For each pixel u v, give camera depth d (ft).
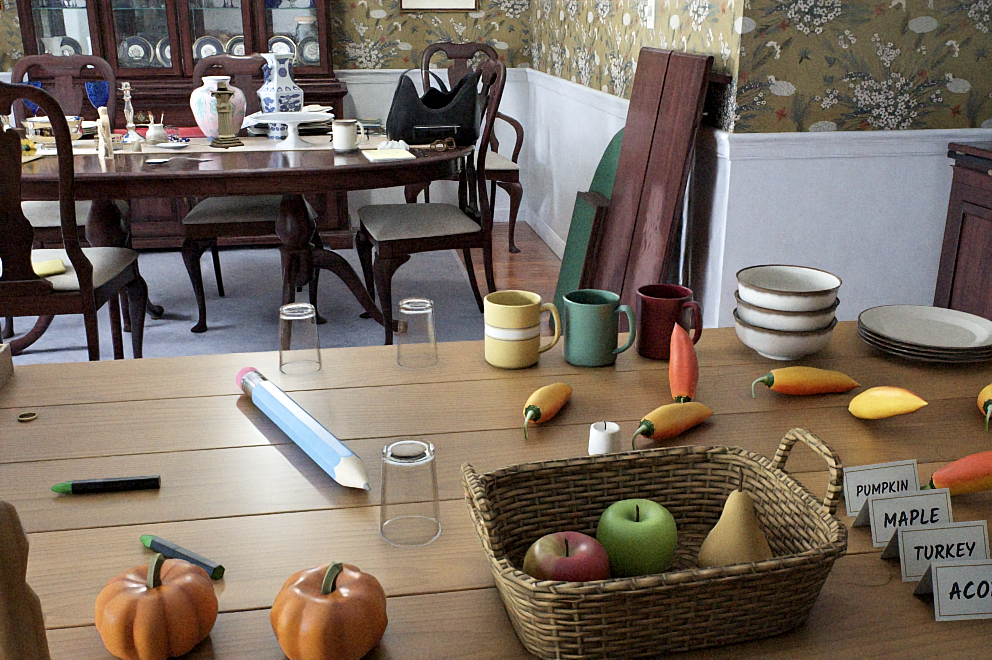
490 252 11.966
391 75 17.964
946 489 3.188
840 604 2.827
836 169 9.464
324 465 3.546
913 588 2.905
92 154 10.786
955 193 9.404
